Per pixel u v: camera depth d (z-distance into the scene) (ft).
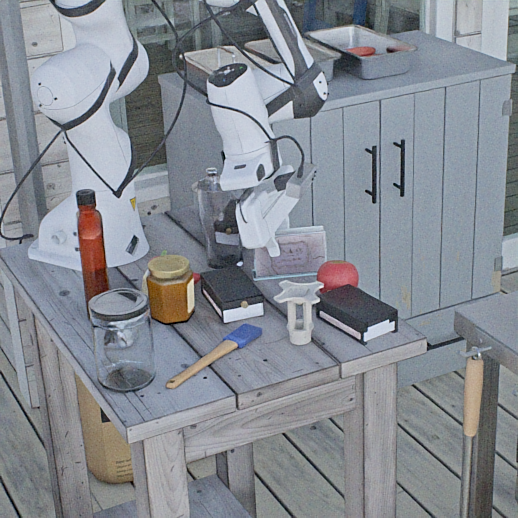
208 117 9.090
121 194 6.659
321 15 15.788
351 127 9.180
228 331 5.981
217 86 6.025
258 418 5.750
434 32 11.178
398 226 9.769
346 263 6.159
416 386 10.698
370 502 6.237
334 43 10.229
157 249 6.964
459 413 10.246
